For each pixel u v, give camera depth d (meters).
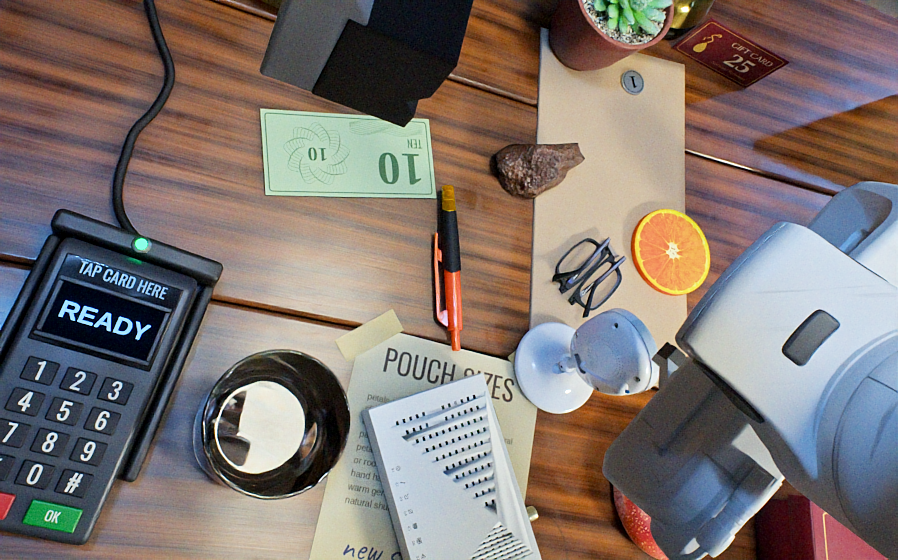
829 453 0.296
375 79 0.072
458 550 0.562
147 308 0.494
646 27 0.645
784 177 0.780
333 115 0.623
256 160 0.594
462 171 0.655
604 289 0.679
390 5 0.066
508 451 0.614
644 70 0.747
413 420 0.571
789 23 0.827
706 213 0.737
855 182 0.810
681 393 0.419
